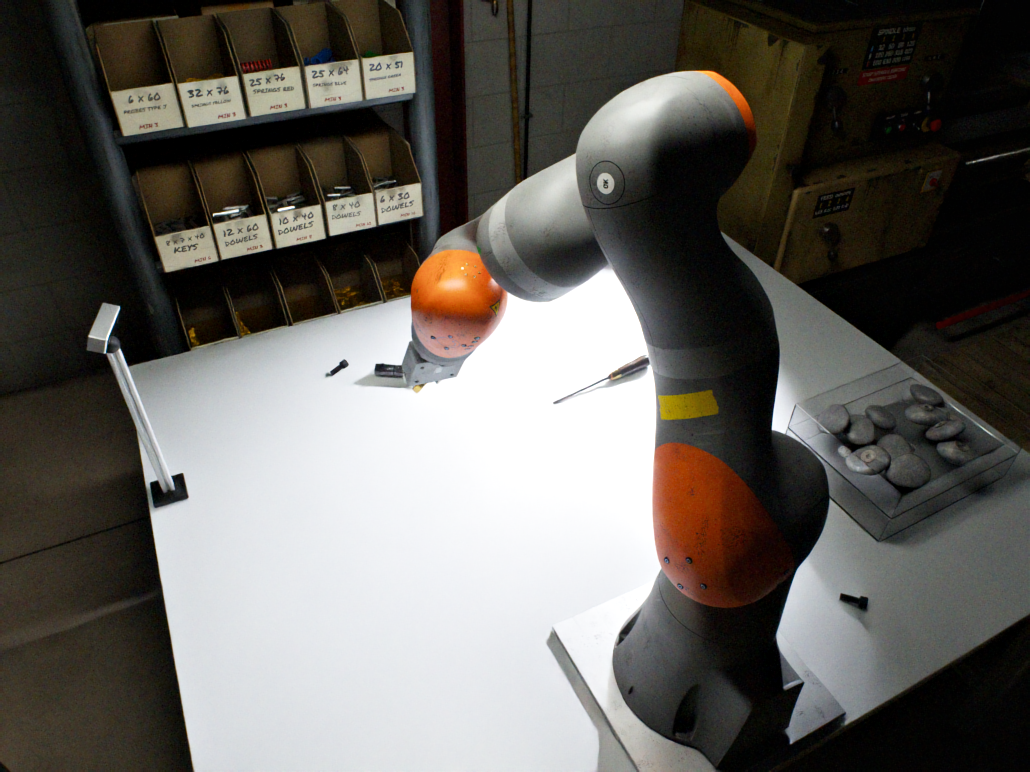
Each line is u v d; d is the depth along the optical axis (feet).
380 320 5.908
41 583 6.858
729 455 2.505
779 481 2.620
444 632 3.825
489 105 9.544
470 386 5.317
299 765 3.295
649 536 4.326
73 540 7.247
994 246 9.213
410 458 4.764
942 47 7.129
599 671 3.638
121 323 9.030
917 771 5.720
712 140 2.180
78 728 5.836
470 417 5.070
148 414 5.022
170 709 5.984
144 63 5.133
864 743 5.889
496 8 8.564
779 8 6.649
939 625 3.901
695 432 2.543
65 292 8.509
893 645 3.809
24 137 7.427
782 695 3.073
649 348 2.602
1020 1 10.281
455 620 3.880
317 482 4.590
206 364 5.444
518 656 3.731
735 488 2.515
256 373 5.377
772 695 3.033
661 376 2.598
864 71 6.849
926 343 10.054
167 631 6.523
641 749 3.350
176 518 4.348
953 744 5.884
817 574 4.142
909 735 5.940
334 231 5.744
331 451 4.796
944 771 5.720
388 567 4.123
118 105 4.587
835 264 7.950
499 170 10.173
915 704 6.143
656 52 10.183
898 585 4.093
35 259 8.152
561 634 3.790
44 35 7.008
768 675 3.099
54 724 5.852
